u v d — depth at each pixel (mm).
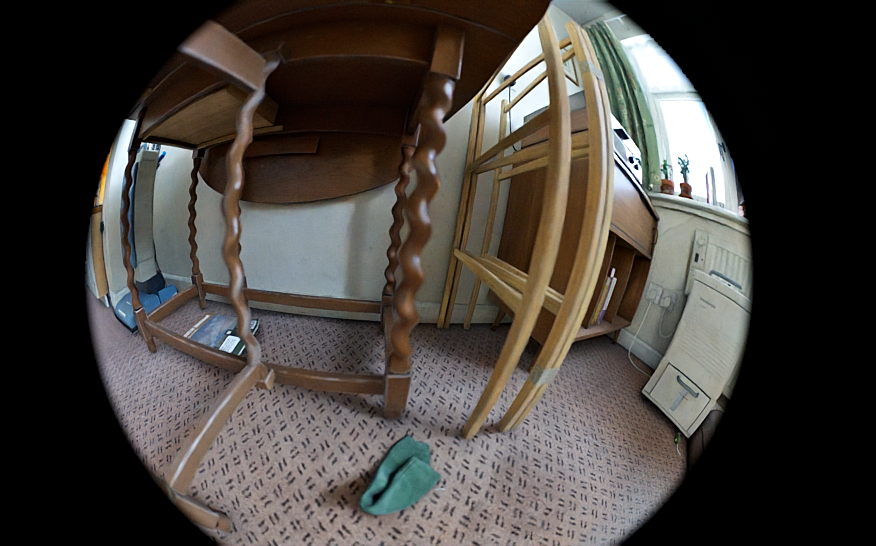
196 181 340
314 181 508
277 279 618
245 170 432
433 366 533
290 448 219
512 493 181
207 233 486
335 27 110
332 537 85
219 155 375
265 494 110
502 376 251
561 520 88
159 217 351
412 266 242
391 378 293
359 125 435
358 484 195
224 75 57
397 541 102
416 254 246
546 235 196
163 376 157
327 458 228
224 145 369
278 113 360
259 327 520
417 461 247
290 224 571
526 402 290
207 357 235
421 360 552
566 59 161
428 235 239
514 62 469
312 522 100
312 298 572
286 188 493
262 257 581
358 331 641
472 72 242
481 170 533
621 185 351
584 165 324
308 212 573
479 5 71
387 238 654
